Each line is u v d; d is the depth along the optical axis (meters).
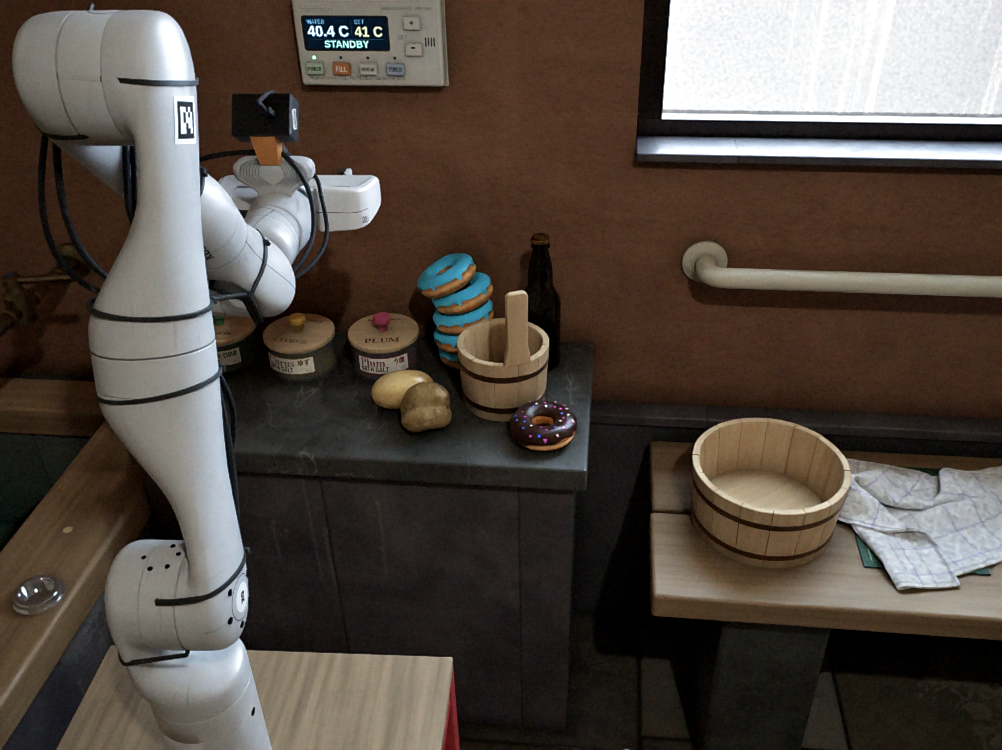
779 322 1.523
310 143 1.442
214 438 0.732
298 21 1.319
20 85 0.620
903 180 1.370
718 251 1.456
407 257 1.534
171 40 0.634
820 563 1.356
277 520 1.443
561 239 1.485
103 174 0.716
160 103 0.628
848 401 1.592
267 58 1.376
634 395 1.635
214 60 1.386
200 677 0.814
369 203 1.113
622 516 1.741
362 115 1.408
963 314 1.478
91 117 0.628
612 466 1.678
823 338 1.530
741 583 1.326
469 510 1.386
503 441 1.355
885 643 1.808
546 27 1.307
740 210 1.424
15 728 1.142
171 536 1.490
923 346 1.518
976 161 1.321
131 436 0.698
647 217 1.447
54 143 0.696
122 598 0.747
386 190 1.472
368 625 1.556
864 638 1.819
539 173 1.427
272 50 1.368
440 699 1.034
